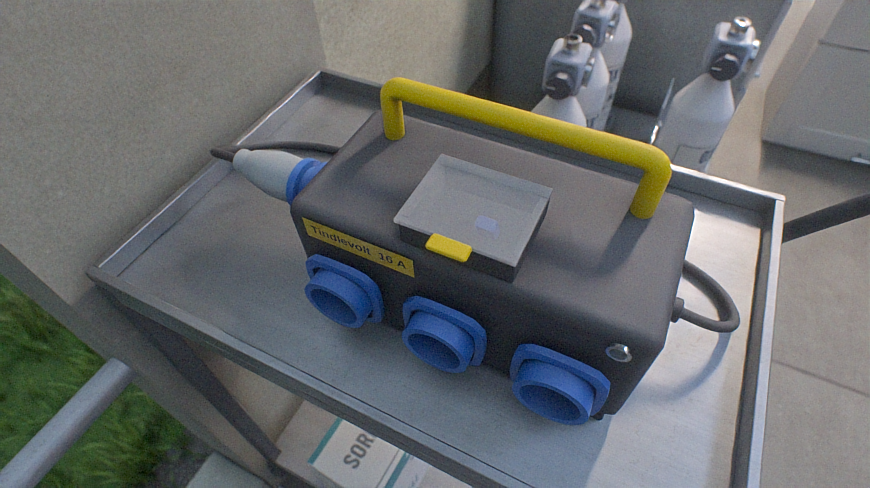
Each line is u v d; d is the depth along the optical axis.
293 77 0.710
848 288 1.434
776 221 0.521
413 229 0.355
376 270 0.407
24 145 0.429
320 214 0.395
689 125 0.875
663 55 1.223
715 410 0.423
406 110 0.695
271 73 0.668
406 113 0.691
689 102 0.864
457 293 0.374
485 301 0.364
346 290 0.404
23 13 0.396
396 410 0.429
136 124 0.516
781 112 1.745
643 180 0.361
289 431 1.013
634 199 0.378
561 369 0.353
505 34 1.373
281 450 0.990
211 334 0.451
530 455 0.403
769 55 2.202
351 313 0.444
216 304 0.500
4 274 0.579
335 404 0.419
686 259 0.524
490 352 0.419
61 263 0.493
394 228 0.381
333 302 0.449
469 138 0.446
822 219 0.524
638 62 1.263
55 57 0.427
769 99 1.920
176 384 0.704
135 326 0.578
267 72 0.661
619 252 0.362
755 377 0.418
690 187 0.579
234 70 0.609
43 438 0.618
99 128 0.482
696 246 0.534
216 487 1.042
